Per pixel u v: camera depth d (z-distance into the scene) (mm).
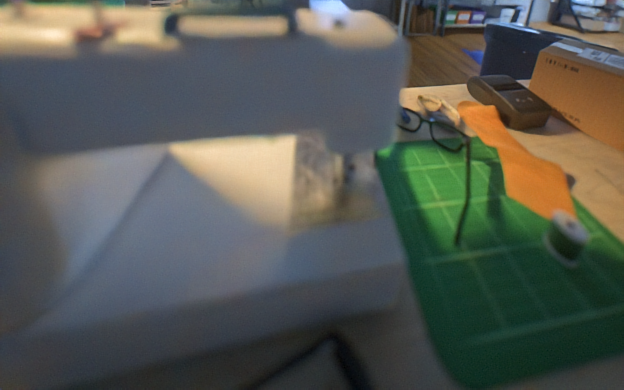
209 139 149
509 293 208
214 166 250
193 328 156
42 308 145
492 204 285
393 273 178
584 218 274
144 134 139
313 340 178
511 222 266
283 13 147
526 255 236
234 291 159
